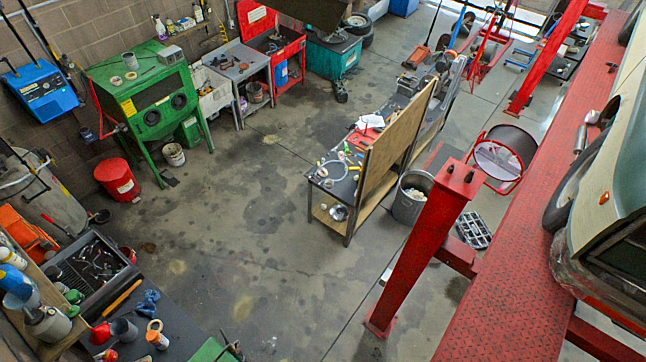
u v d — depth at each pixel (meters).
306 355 3.326
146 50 3.796
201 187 4.536
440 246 2.086
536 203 2.355
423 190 4.250
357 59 6.088
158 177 4.313
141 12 3.768
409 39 7.082
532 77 5.181
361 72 6.293
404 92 4.596
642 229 1.168
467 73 6.358
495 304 1.908
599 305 1.402
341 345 3.393
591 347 1.826
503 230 2.209
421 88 4.491
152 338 2.328
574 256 1.404
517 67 6.578
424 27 7.416
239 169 4.752
